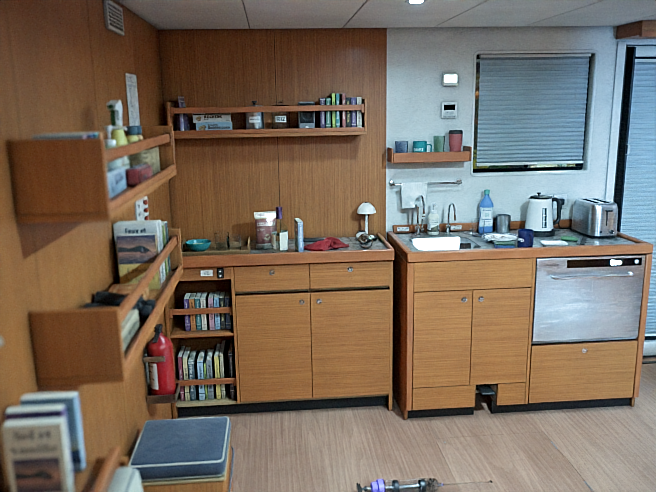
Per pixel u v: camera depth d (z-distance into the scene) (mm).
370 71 3481
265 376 3356
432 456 3002
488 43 3503
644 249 3223
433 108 3554
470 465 2922
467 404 3330
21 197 1410
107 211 1433
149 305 1921
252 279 3236
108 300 1969
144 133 2391
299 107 3297
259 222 3386
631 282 3257
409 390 3281
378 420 3355
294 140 3526
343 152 3564
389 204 3652
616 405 3462
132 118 2640
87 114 2004
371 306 3322
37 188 1409
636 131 3822
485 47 3506
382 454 3027
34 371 1498
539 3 2692
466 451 3040
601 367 3350
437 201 3672
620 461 2932
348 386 3410
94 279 2017
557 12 2969
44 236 1594
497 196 3697
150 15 2836
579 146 3690
